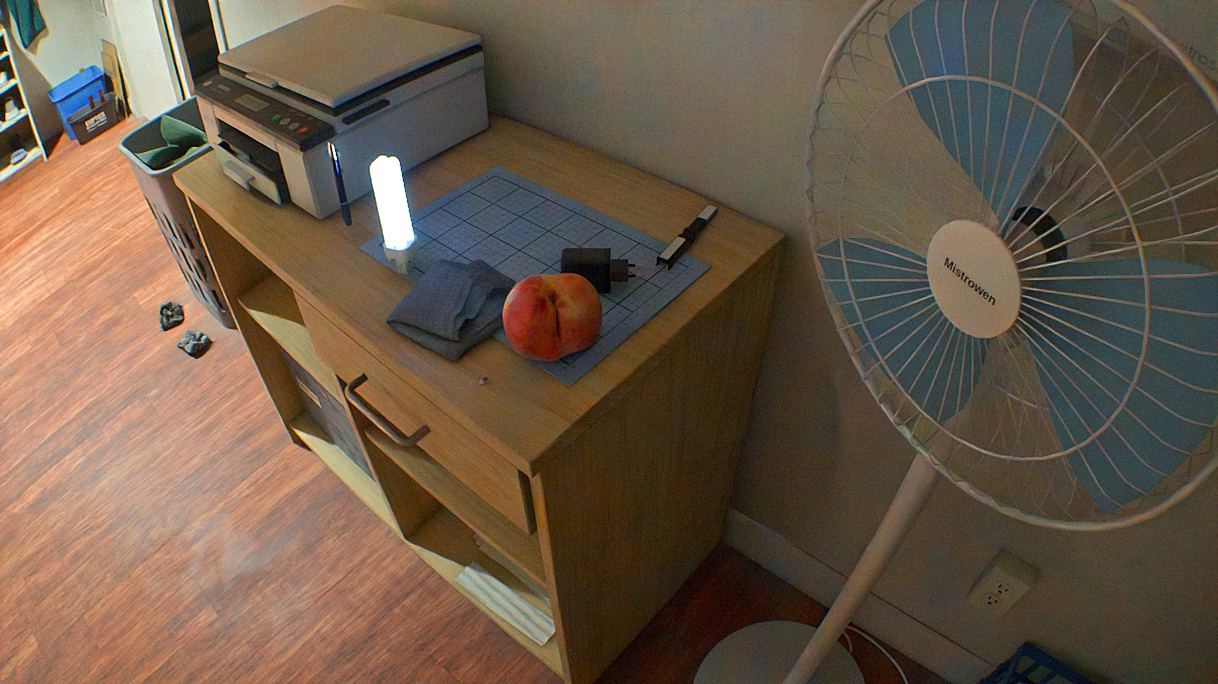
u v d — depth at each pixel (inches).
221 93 37.41
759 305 35.88
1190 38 15.90
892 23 24.70
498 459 26.70
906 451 37.47
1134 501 27.88
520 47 39.40
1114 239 16.46
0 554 49.18
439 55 35.70
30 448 58.94
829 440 41.30
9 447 58.76
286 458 60.09
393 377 29.64
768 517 49.96
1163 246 21.35
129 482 57.06
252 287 50.09
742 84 31.44
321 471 59.25
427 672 46.93
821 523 46.23
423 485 40.29
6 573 47.85
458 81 37.68
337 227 34.85
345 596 50.91
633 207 35.65
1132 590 30.20
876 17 25.01
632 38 33.91
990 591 36.49
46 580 48.25
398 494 48.55
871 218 31.03
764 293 35.65
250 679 45.09
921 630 44.67
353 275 32.02
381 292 31.13
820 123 29.94
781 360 40.35
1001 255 15.22
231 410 63.91
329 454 57.20
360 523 55.70
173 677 44.15
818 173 31.61
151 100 107.63
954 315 17.36
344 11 42.82
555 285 26.66
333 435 56.56
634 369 27.88
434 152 39.04
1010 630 38.83
